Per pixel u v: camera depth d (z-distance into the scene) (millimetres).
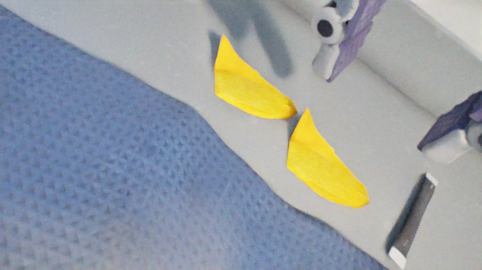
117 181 149
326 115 252
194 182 165
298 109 241
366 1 101
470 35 286
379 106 295
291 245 167
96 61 178
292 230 172
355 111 273
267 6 310
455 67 290
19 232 122
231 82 219
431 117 328
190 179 165
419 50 295
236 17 275
